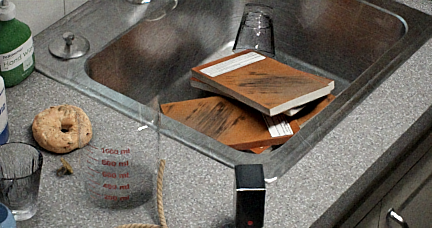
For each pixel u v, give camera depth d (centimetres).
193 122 218.3
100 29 214.3
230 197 182.5
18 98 199.4
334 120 196.3
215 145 191.2
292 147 191.2
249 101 216.8
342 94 201.7
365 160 189.6
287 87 219.7
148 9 219.4
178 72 231.3
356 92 202.2
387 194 212.2
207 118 219.3
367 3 222.8
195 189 183.7
